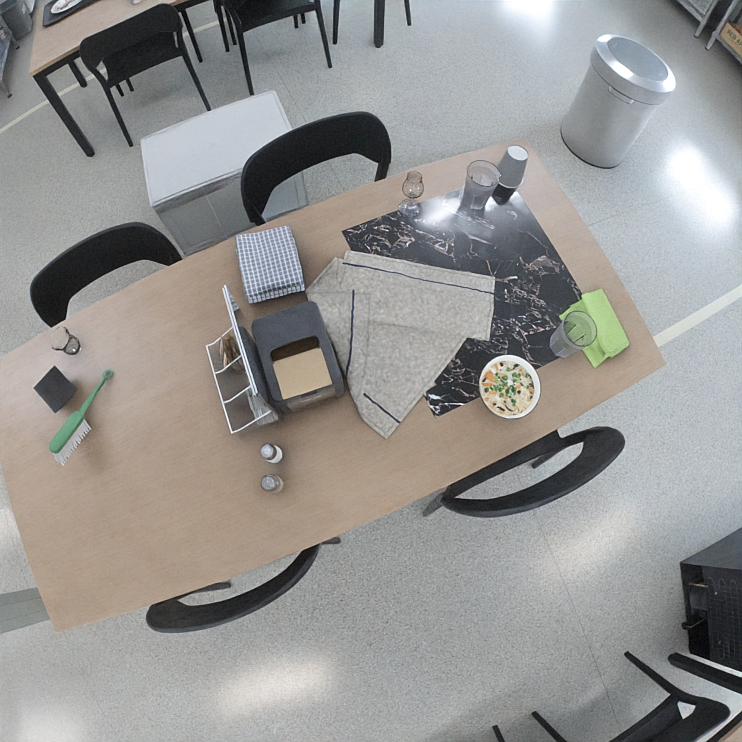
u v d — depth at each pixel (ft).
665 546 5.611
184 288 3.965
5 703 4.815
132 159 7.244
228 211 6.196
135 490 3.526
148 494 3.520
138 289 3.969
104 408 3.695
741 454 5.917
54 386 3.415
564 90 7.698
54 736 4.741
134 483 3.540
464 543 5.707
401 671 5.272
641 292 6.588
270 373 3.265
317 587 5.569
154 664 5.226
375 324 3.861
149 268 6.674
